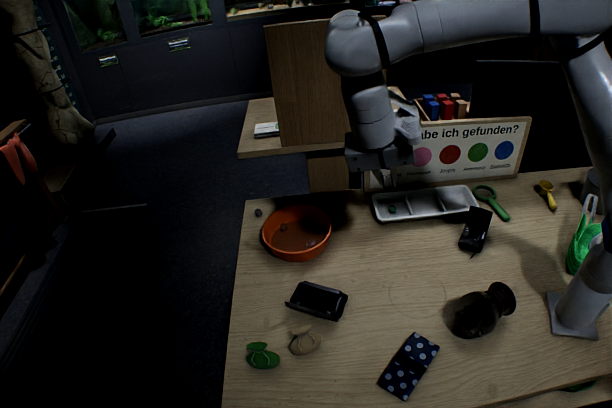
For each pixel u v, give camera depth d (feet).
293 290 2.809
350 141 1.999
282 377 2.248
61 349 4.933
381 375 2.197
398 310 2.575
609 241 1.695
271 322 2.594
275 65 2.992
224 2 10.064
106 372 4.652
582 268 2.007
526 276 2.652
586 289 1.965
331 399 2.103
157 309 5.556
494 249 2.918
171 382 4.545
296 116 3.320
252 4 11.518
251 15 10.087
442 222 3.241
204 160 9.031
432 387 2.085
